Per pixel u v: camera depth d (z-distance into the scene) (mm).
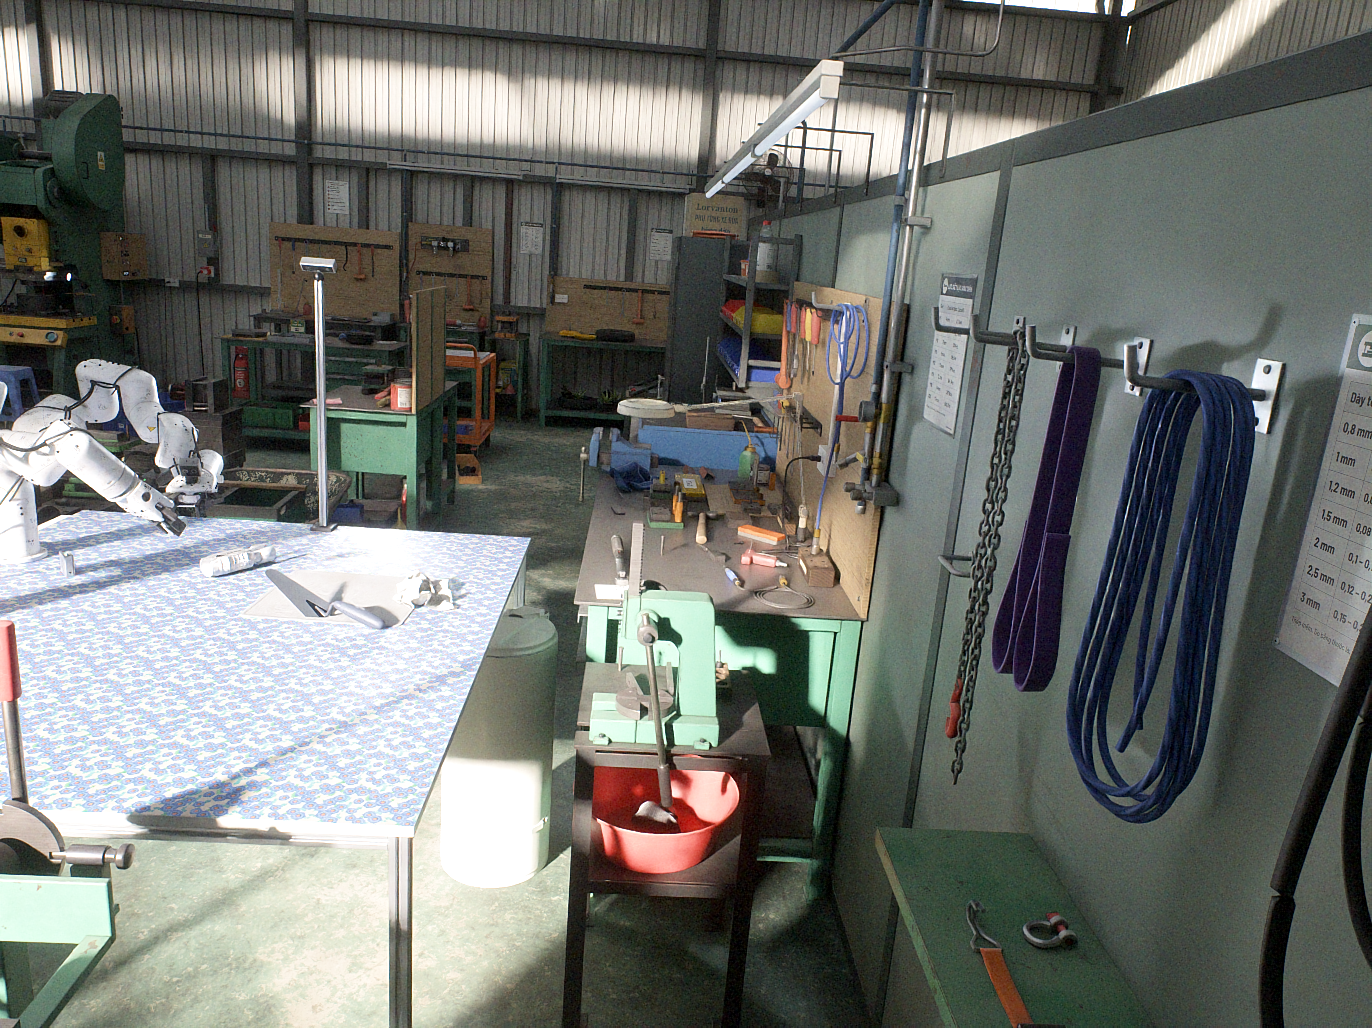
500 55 9333
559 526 6223
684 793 2409
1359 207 872
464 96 9415
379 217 9669
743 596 2591
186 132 9257
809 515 3288
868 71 9459
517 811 2672
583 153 9593
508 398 10188
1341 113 902
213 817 1445
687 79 9458
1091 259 1388
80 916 1162
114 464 1985
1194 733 1070
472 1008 2282
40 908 1157
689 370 5467
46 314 8216
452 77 9366
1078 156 1451
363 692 1871
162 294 9772
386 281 9709
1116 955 1203
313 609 2202
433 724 1770
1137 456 1030
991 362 1756
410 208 9571
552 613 4752
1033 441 1550
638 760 2059
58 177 8085
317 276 2659
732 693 2340
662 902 2706
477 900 2654
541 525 6213
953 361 1962
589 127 9534
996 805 1606
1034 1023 1098
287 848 2811
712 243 5293
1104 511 1304
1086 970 1190
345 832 1460
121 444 4966
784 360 3839
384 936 2491
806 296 3624
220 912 2531
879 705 2361
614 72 9416
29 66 9099
